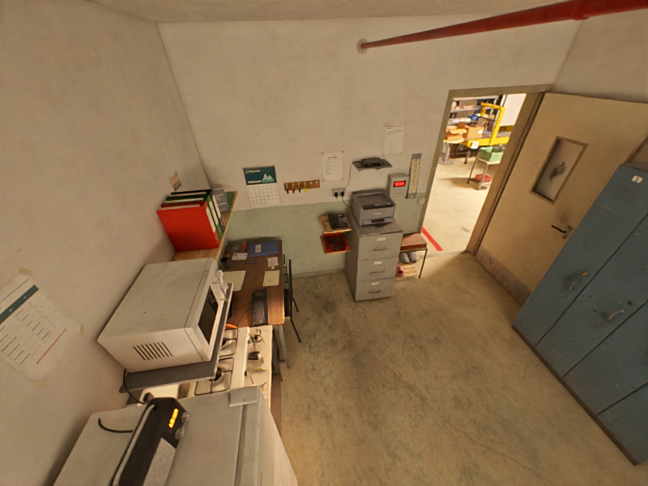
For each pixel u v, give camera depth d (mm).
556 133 2406
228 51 1984
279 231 3030
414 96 2362
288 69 2105
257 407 900
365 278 2863
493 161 5162
